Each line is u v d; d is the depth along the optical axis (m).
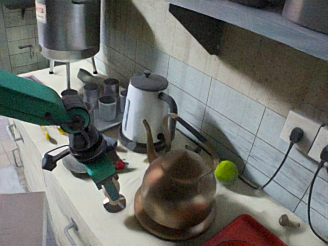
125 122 0.895
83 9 1.011
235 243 0.572
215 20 0.739
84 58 1.126
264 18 0.436
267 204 0.772
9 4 1.645
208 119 0.920
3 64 1.747
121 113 1.081
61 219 1.040
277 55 0.665
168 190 0.609
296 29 0.403
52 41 1.045
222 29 0.761
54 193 0.855
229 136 0.871
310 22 0.415
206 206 0.630
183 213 0.609
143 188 0.657
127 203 0.724
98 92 1.073
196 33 0.715
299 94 0.651
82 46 1.089
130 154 0.890
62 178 0.764
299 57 0.623
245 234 0.675
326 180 0.655
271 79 0.699
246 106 0.787
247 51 0.729
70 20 1.007
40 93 0.406
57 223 1.159
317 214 0.699
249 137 0.811
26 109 0.385
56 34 1.027
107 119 1.014
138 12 1.030
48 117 0.404
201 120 0.947
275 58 0.672
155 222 0.646
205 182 0.632
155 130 0.879
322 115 0.620
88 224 0.651
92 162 0.507
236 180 0.844
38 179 1.170
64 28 1.017
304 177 0.703
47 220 0.821
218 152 0.929
